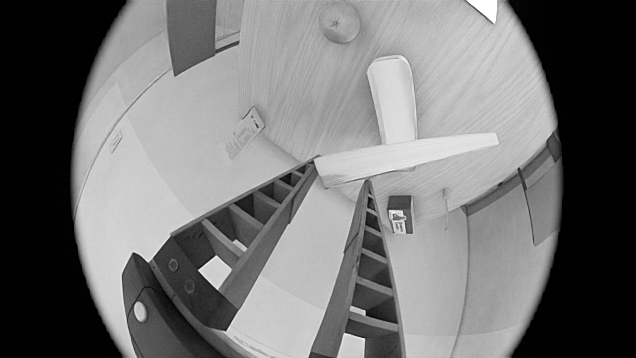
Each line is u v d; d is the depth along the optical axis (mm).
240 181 467
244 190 461
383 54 218
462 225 926
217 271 342
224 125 515
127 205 248
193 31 305
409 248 609
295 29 245
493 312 315
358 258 61
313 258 459
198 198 392
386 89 258
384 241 72
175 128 427
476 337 326
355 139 382
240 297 50
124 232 213
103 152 192
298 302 390
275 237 73
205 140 465
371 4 161
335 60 267
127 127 306
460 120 210
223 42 722
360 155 69
